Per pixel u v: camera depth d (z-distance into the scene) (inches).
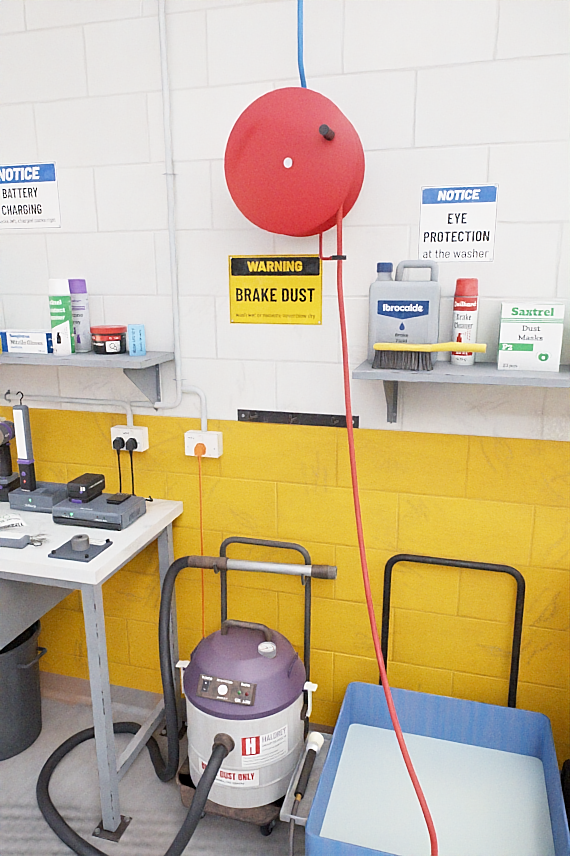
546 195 66.34
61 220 82.21
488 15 63.99
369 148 70.00
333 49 68.65
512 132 65.84
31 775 85.82
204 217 76.96
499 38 64.20
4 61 79.30
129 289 81.92
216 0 70.76
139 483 88.43
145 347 78.37
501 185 67.27
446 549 78.41
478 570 77.92
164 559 86.77
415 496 77.91
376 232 71.88
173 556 87.95
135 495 88.52
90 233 81.58
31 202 82.78
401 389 75.29
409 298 67.10
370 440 77.81
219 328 79.79
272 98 64.13
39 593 83.73
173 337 81.81
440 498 77.10
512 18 63.49
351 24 67.60
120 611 94.63
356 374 65.94
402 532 79.47
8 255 85.64
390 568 79.02
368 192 71.11
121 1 73.64
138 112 76.16
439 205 69.35
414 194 69.84
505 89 65.10
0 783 84.51
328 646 86.25
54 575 68.44
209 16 71.36
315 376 77.82
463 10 64.48
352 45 68.05
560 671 78.07
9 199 83.56
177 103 74.63
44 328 86.77
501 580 77.41
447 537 78.02
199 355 81.40
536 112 64.83
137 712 97.82
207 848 74.85
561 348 69.41
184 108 74.54
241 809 74.46
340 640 85.52
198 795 67.58
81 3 74.96
